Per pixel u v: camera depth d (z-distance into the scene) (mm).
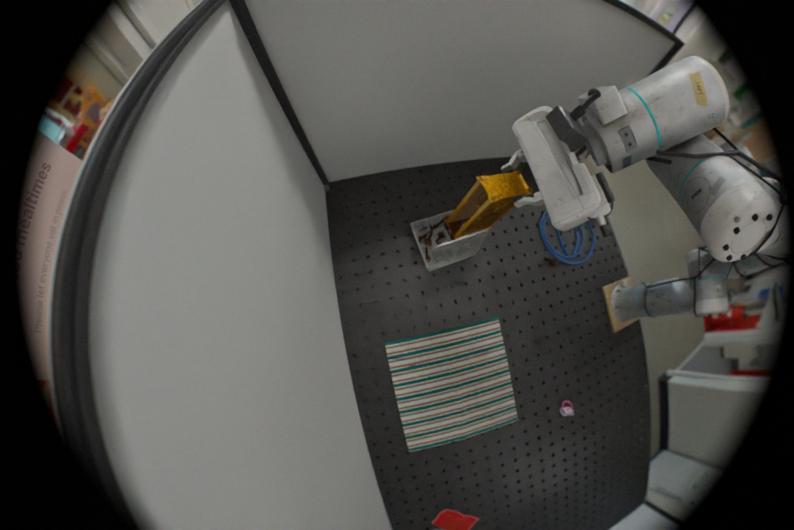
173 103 144
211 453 125
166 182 146
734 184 95
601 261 768
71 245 53
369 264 751
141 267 115
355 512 334
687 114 126
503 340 691
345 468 386
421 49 404
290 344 344
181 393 123
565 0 269
